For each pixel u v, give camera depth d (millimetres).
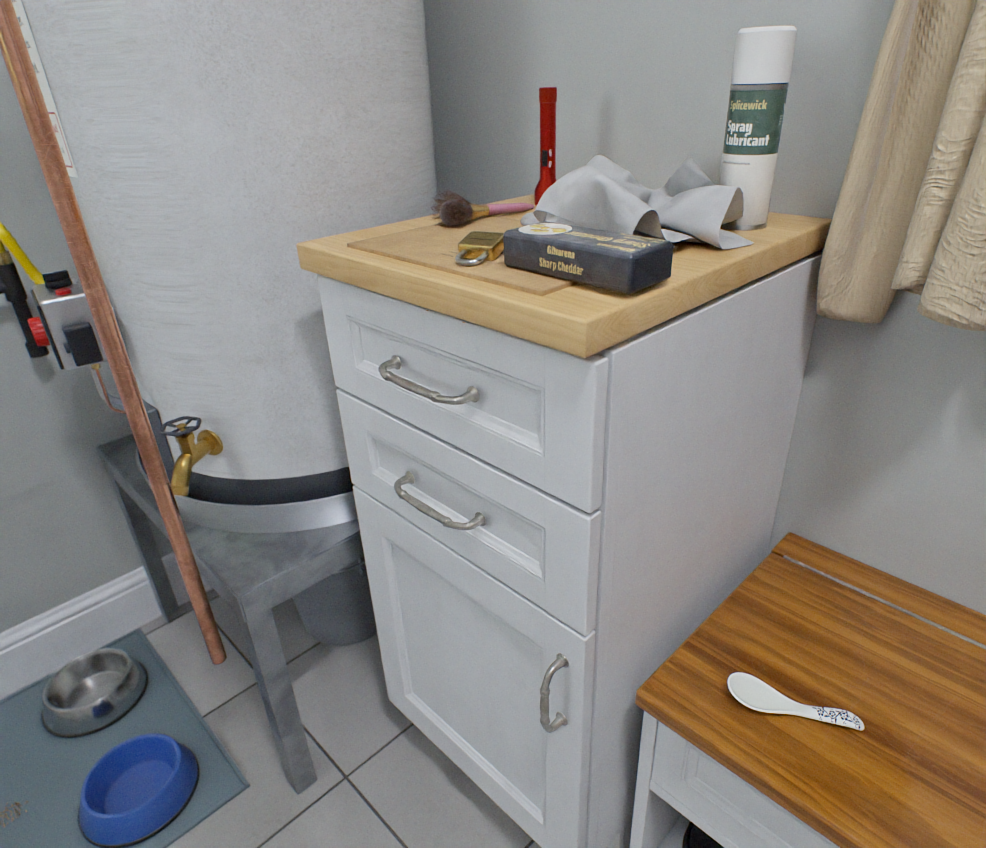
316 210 858
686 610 858
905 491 850
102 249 905
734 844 765
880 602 855
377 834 1070
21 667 1343
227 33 740
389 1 841
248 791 1142
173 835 1073
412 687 1088
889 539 888
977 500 793
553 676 748
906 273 652
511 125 1091
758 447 853
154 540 1448
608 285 544
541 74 1013
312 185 843
